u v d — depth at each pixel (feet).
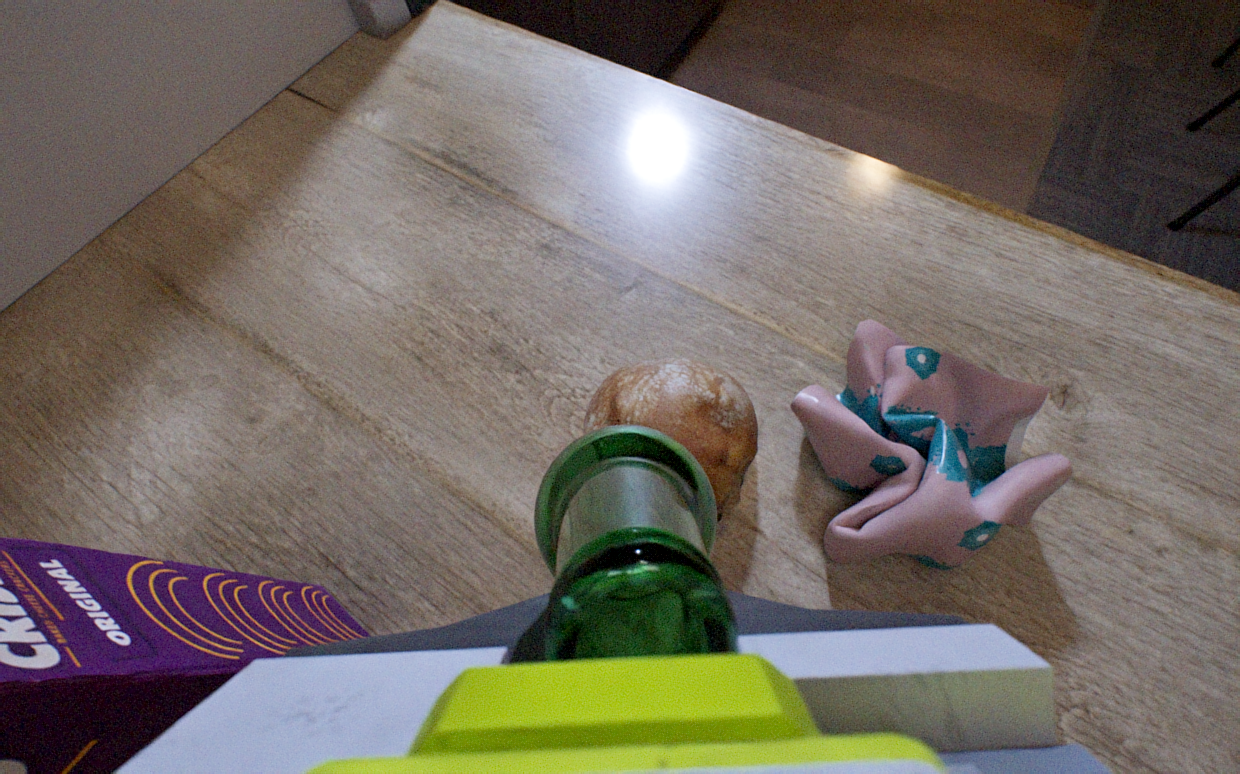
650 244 1.340
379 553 1.059
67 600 0.513
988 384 0.933
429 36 1.770
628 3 4.242
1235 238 4.306
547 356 1.224
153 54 1.397
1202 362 1.111
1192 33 5.346
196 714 0.223
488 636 0.294
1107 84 5.127
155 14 1.363
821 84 5.397
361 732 0.205
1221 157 4.662
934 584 0.968
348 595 1.029
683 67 5.652
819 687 0.224
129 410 1.238
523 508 1.078
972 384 0.956
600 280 1.304
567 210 1.407
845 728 0.224
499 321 1.273
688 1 5.059
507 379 1.205
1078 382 1.111
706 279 1.284
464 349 1.247
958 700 0.223
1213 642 0.901
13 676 0.405
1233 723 0.853
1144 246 4.332
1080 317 1.174
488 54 1.709
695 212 1.374
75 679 0.446
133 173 1.482
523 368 1.215
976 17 5.673
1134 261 1.225
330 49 1.761
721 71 5.584
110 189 1.457
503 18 3.210
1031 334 1.165
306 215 1.463
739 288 1.267
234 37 1.526
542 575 1.021
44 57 1.240
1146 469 1.028
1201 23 5.398
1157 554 0.964
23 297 1.407
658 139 1.495
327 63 1.746
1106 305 1.182
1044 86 5.173
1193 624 0.914
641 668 0.168
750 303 1.247
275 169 1.549
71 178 1.379
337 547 1.070
